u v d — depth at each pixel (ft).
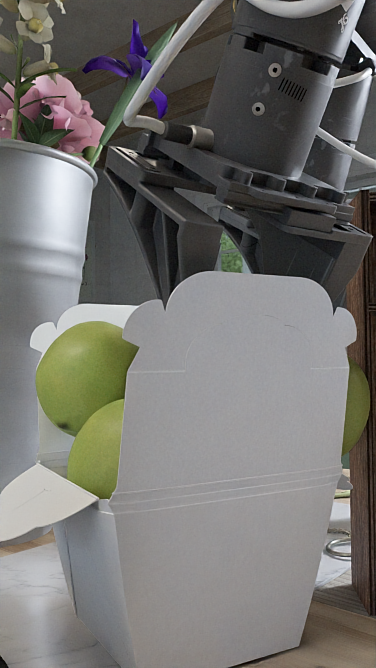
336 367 1.018
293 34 0.882
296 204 0.929
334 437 1.037
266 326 0.935
